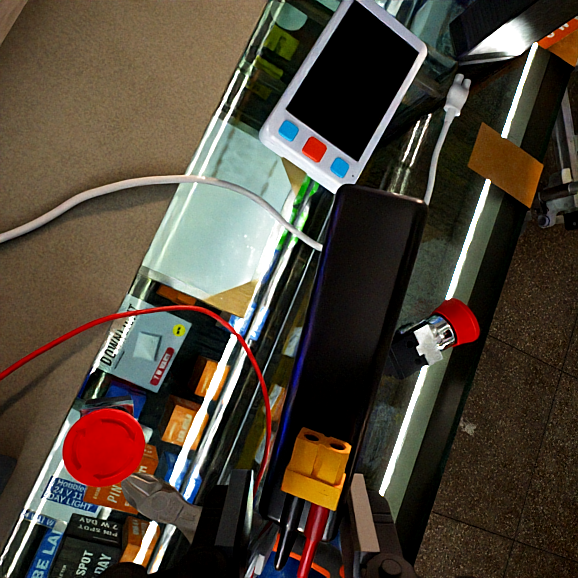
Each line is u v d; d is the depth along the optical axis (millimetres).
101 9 317
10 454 283
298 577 133
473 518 1518
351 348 129
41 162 299
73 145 305
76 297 300
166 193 322
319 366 132
